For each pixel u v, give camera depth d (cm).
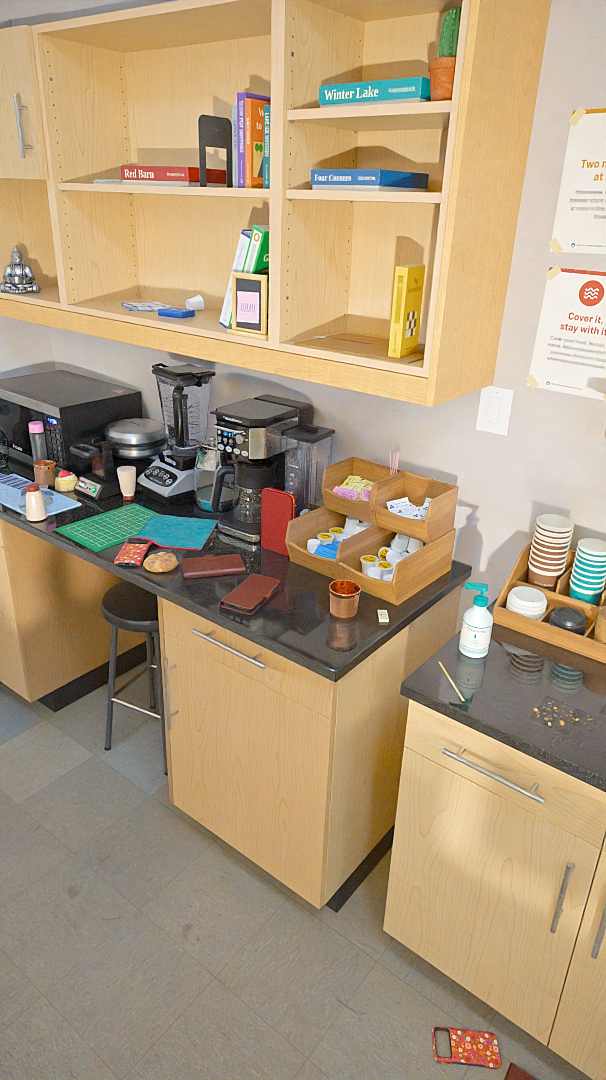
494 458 191.4
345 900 207.9
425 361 160.1
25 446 267.2
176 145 224.0
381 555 204.4
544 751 137.0
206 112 213.0
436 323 154.9
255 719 185.2
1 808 236.4
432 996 185.2
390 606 183.9
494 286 169.1
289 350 183.0
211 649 187.6
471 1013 181.8
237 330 193.1
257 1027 176.9
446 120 155.3
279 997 183.6
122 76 227.0
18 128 212.0
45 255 270.0
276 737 182.1
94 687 293.2
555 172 160.7
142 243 246.7
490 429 188.9
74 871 215.4
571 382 172.7
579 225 160.9
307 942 197.2
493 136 148.4
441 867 168.2
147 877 214.1
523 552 181.6
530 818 147.3
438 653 165.2
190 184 195.1
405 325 166.8
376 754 194.7
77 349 290.2
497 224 161.2
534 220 166.5
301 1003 182.4
